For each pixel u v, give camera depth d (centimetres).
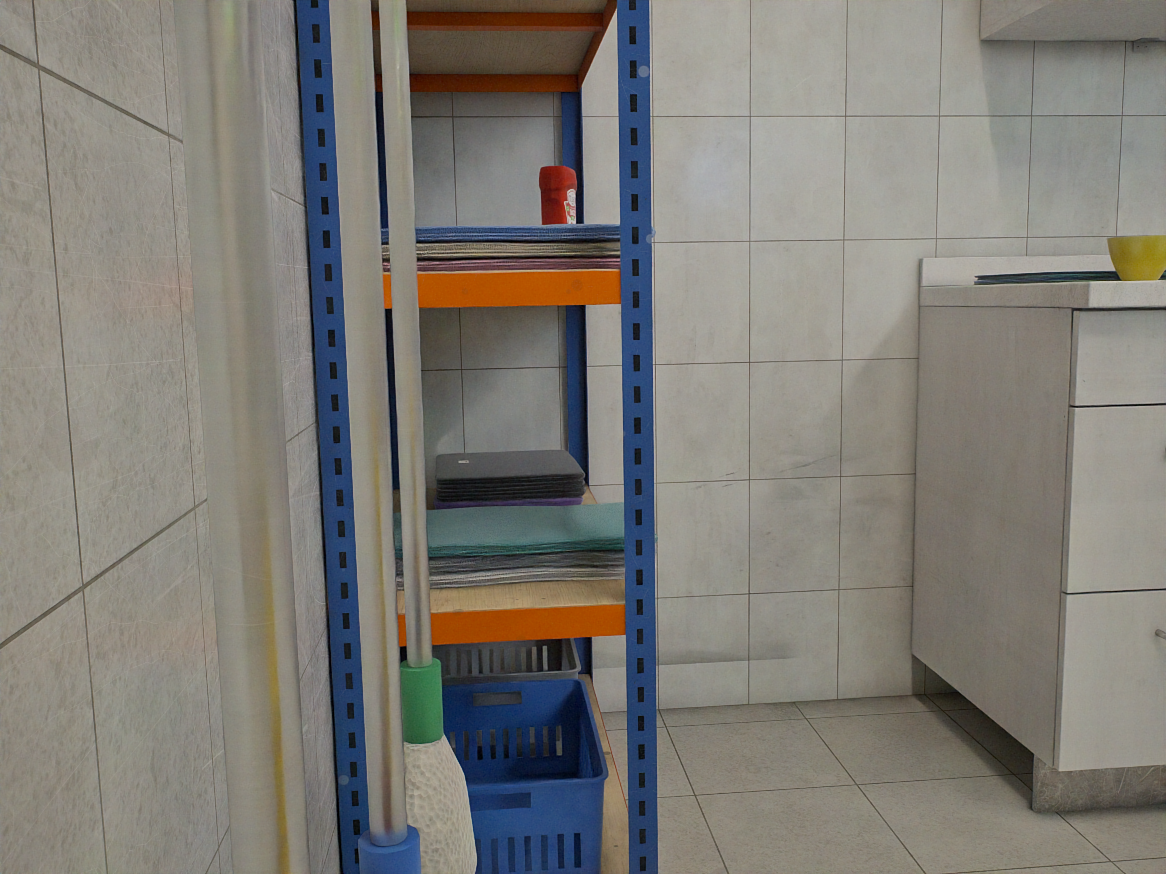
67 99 51.2
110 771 54.1
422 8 154.4
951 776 190.0
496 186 205.7
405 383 89.9
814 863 161.8
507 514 150.9
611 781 169.1
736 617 222.4
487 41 174.8
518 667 210.7
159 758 61.9
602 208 208.3
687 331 213.3
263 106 28.2
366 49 57.1
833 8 207.7
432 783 91.5
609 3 150.9
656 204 209.3
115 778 54.7
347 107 57.0
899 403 219.8
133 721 57.7
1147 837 167.6
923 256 216.2
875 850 165.3
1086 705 167.7
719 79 207.3
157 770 61.5
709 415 216.0
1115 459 162.7
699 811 178.8
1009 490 181.8
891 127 212.0
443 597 131.9
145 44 63.5
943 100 212.3
